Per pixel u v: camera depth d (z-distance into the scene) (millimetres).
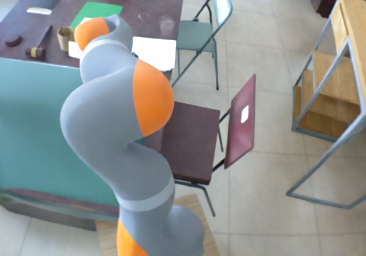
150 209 567
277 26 3110
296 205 1735
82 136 481
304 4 3549
